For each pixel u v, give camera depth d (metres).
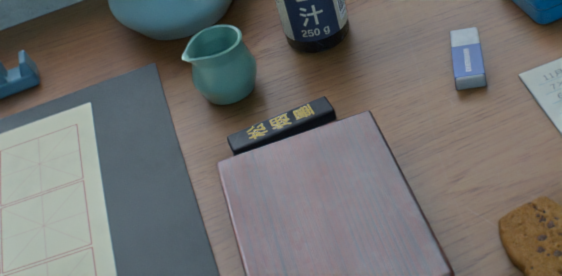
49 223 0.633
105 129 0.717
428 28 0.739
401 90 0.681
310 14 0.723
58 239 0.617
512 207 0.556
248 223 0.553
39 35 0.875
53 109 0.757
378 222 0.530
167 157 0.671
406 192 0.545
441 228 0.556
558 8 0.700
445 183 0.589
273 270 0.516
